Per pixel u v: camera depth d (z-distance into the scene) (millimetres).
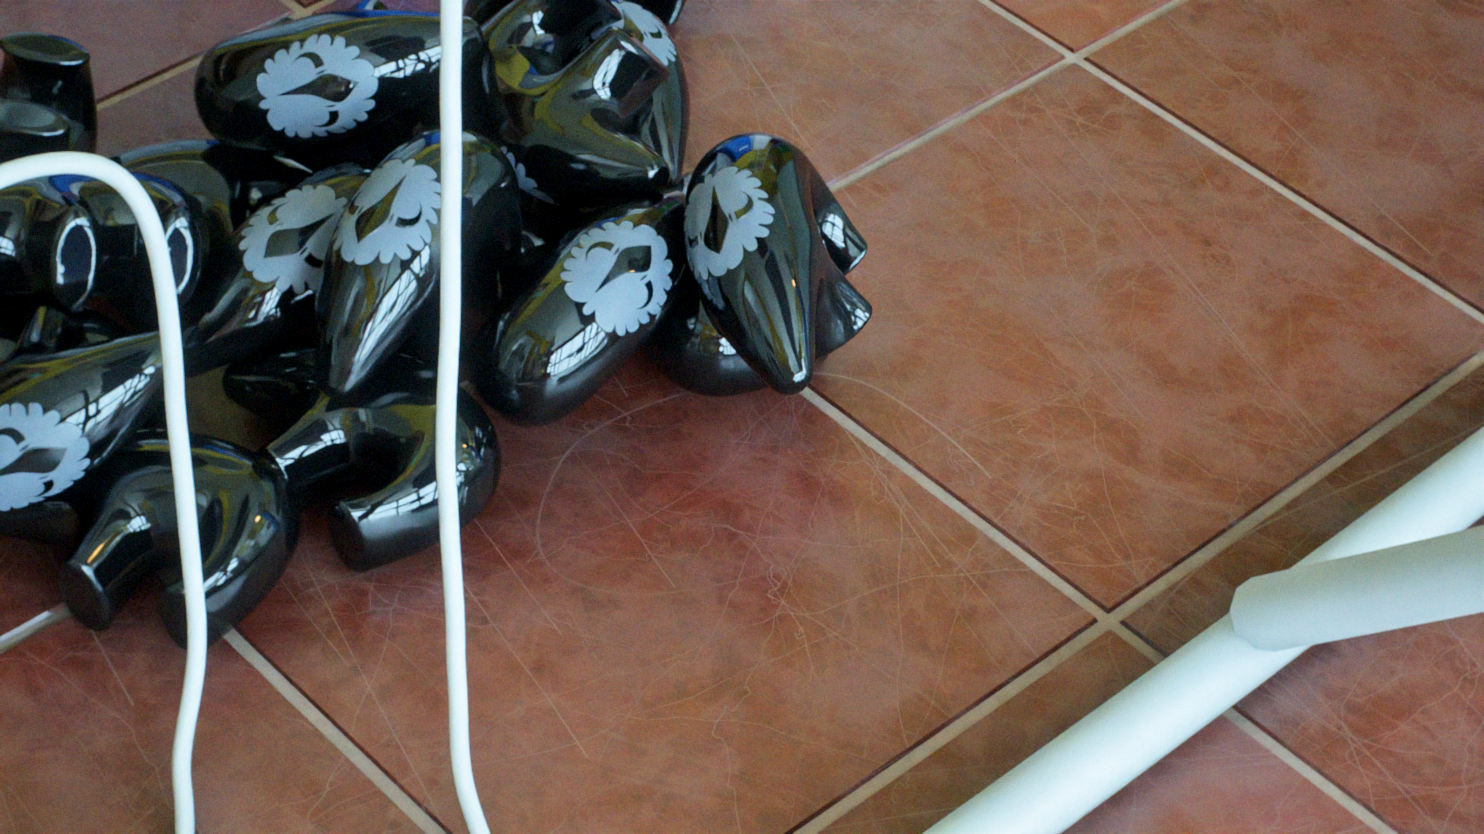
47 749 1056
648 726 1076
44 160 884
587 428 1190
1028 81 1375
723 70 1368
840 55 1380
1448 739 1086
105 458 1076
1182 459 1190
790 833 1044
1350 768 1074
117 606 1090
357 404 1127
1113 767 1039
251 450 1107
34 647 1091
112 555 1079
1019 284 1266
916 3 1414
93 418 1061
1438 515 1136
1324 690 1102
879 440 1193
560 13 1220
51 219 1111
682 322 1175
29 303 1154
